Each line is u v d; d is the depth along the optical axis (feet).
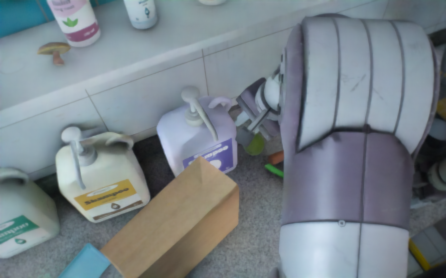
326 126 0.611
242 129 1.707
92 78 1.762
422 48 0.575
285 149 0.711
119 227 3.063
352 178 0.590
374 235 0.582
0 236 2.652
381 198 0.586
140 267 2.175
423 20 3.699
